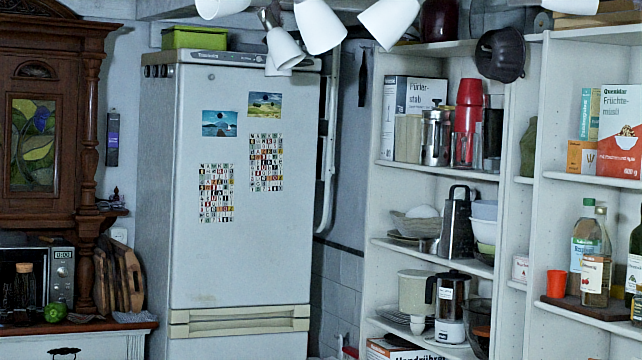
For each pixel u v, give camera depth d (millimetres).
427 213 3221
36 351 3572
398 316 3313
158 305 3847
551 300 2471
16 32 3655
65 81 3788
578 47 2521
